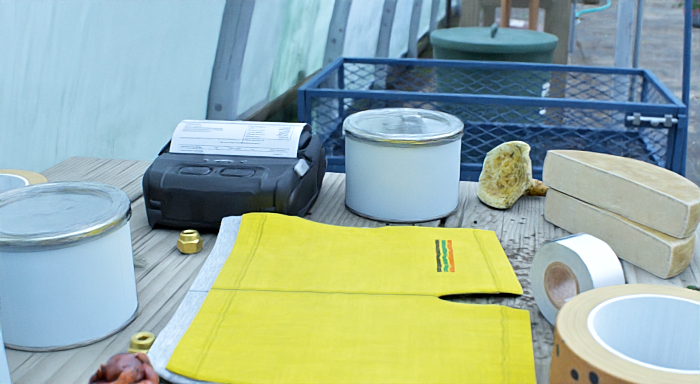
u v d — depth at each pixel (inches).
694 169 131.87
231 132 26.91
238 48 76.05
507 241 24.51
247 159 25.92
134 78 60.59
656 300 16.22
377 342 18.02
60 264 17.45
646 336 16.51
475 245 23.46
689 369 16.28
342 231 24.47
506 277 21.40
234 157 26.21
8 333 17.93
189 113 74.50
